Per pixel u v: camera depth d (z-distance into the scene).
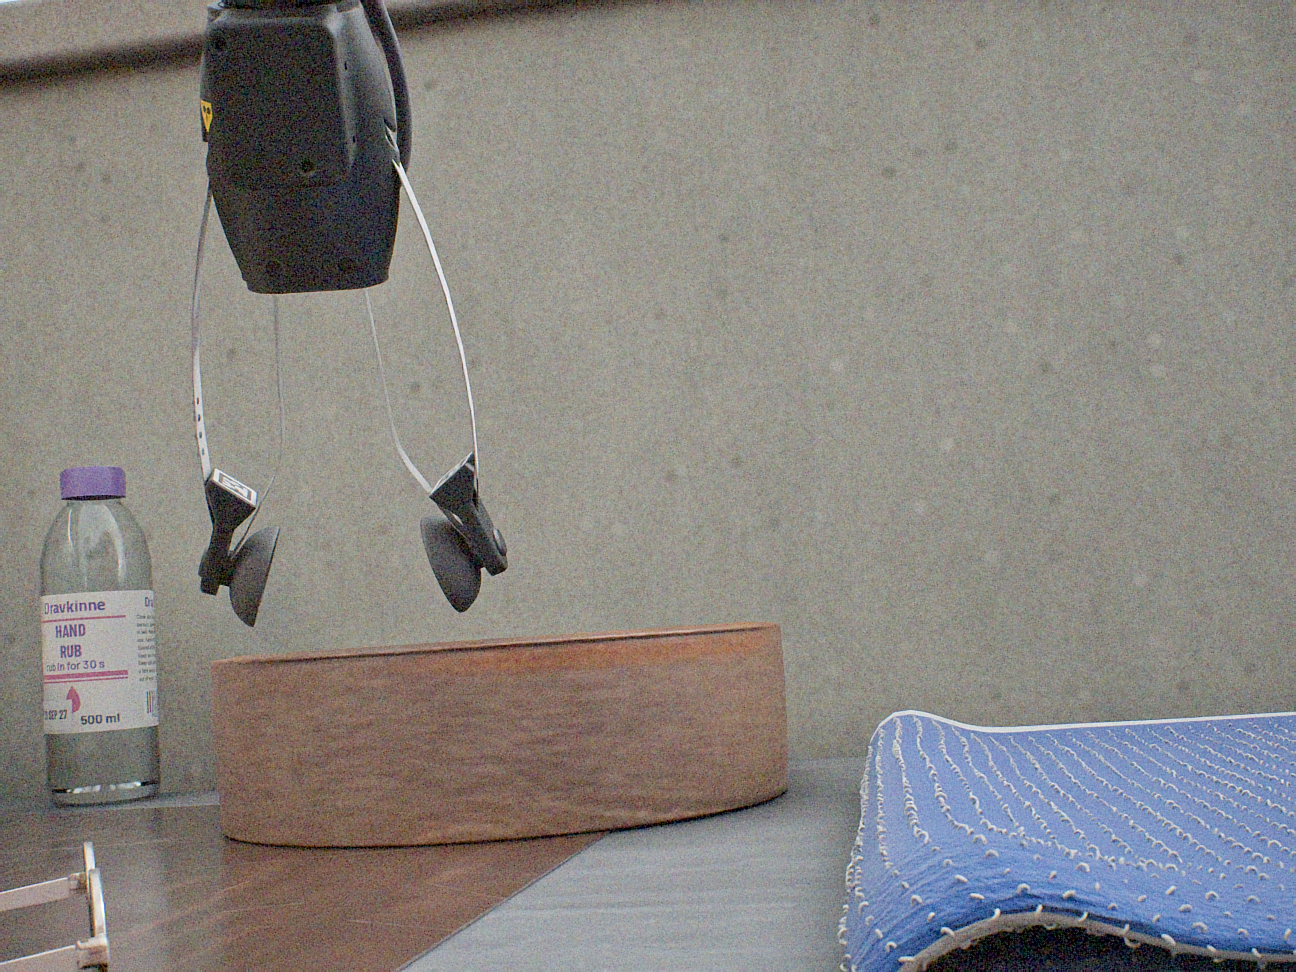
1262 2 0.883
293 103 0.505
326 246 0.554
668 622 0.921
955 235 0.906
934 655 0.892
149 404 0.990
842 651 0.901
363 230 0.555
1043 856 0.292
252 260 0.558
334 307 0.972
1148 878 0.293
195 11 0.981
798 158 0.925
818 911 0.414
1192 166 0.884
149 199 1.000
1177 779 0.480
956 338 0.902
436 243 0.963
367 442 0.962
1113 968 0.290
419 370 0.959
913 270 0.909
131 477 0.989
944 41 0.914
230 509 0.595
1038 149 0.900
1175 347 0.879
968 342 0.900
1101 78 0.897
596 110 0.950
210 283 0.988
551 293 0.947
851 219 0.917
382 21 0.567
